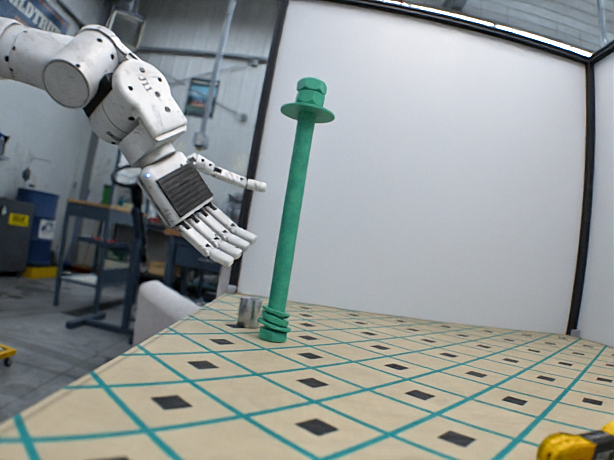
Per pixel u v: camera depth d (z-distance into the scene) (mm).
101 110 506
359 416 317
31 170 5021
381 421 311
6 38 442
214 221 577
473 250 1008
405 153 1014
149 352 391
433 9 5138
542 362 609
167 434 231
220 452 223
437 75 1027
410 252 1003
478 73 1031
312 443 256
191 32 6244
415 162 1014
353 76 1019
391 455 251
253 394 332
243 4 6279
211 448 226
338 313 902
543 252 1014
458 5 5019
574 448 222
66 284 4544
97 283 3409
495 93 1030
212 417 271
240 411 291
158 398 284
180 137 6152
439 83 1026
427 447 268
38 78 467
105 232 3433
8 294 3331
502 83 1033
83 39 475
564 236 1019
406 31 1030
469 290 1003
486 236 1011
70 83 469
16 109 4450
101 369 314
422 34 1031
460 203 1013
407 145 1015
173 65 6208
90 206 3448
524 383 469
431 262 1003
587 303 964
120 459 189
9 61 450
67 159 5889
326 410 321
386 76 1022
